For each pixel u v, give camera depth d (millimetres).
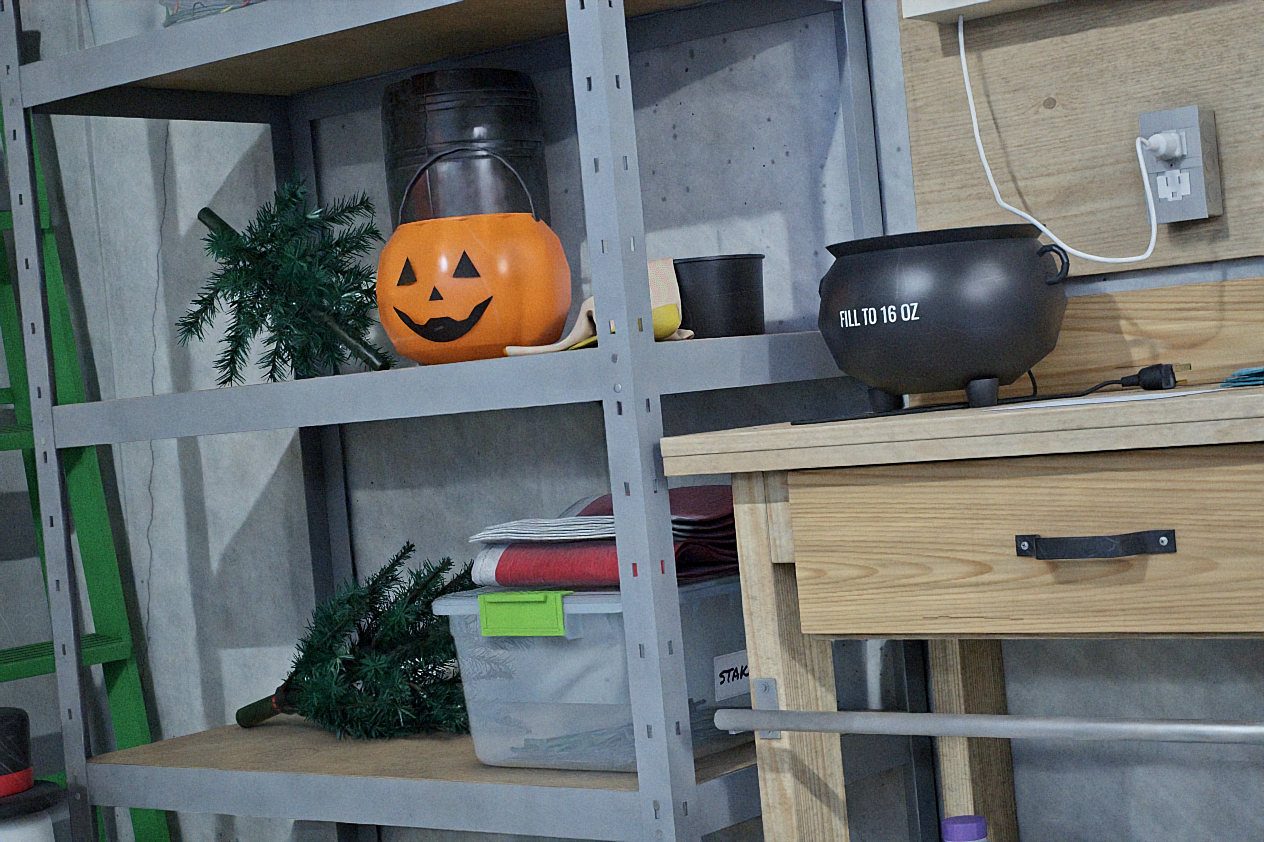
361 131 2958
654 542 2108
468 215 2371
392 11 2262
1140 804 2325
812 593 2041
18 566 3358
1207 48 2207
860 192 2428
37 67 2620
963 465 1935
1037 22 2319
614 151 2100
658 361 2134
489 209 2583
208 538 3199
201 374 3186
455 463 2892
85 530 3239
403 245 2379
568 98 2736
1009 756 2409
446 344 2363
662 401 2677
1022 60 2333
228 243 2619
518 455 2825
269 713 2781
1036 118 2327
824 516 2028
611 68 2105
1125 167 2269
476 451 2868
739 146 2584
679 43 2627
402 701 2719
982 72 2363
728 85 2588
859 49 2443
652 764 2115
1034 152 2331
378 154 2941
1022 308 2099
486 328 2355
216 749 2656
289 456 3084
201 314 2677
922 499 1963
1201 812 2283
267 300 2744
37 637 3376
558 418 2780
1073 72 2298
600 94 2101
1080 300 2309
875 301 2109
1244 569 1783
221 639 3196
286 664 3116
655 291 2307
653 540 2107
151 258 3236
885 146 2463
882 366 2129
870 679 2521
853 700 2537
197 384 3192
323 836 3092
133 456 3290
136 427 2551
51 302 3235
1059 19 2304
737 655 2313
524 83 2629
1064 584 1883
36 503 3298
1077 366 2316
